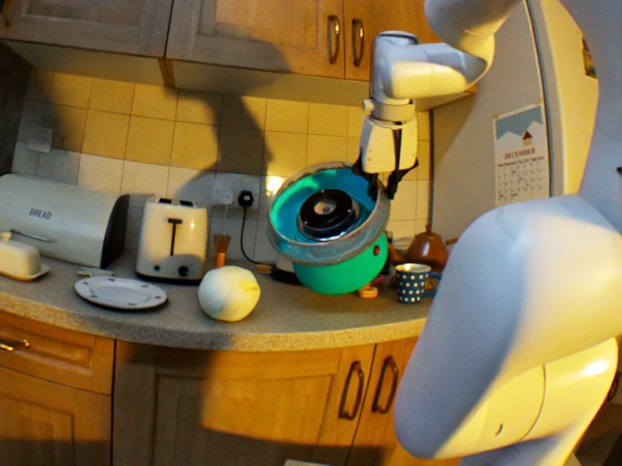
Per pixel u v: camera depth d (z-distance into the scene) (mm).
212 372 486
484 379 90
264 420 452
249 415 456
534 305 88
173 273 742
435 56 438
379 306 605
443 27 324
